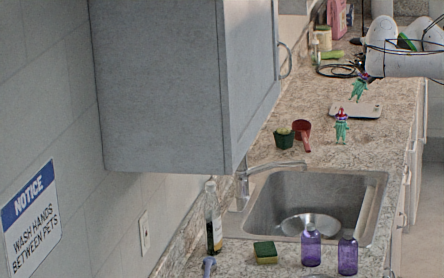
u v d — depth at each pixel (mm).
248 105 2565
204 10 2235
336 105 4334
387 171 3721
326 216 3761
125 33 2308
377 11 5626
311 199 3801
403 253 5097
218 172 2423
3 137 1940
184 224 3188
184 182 3204
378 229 3305
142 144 2437
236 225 3383
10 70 1941
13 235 2016
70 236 2319
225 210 3489
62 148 2232
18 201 2026
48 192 2171
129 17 2287
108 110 2416
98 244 2500
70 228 2315
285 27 4670
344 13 5346
